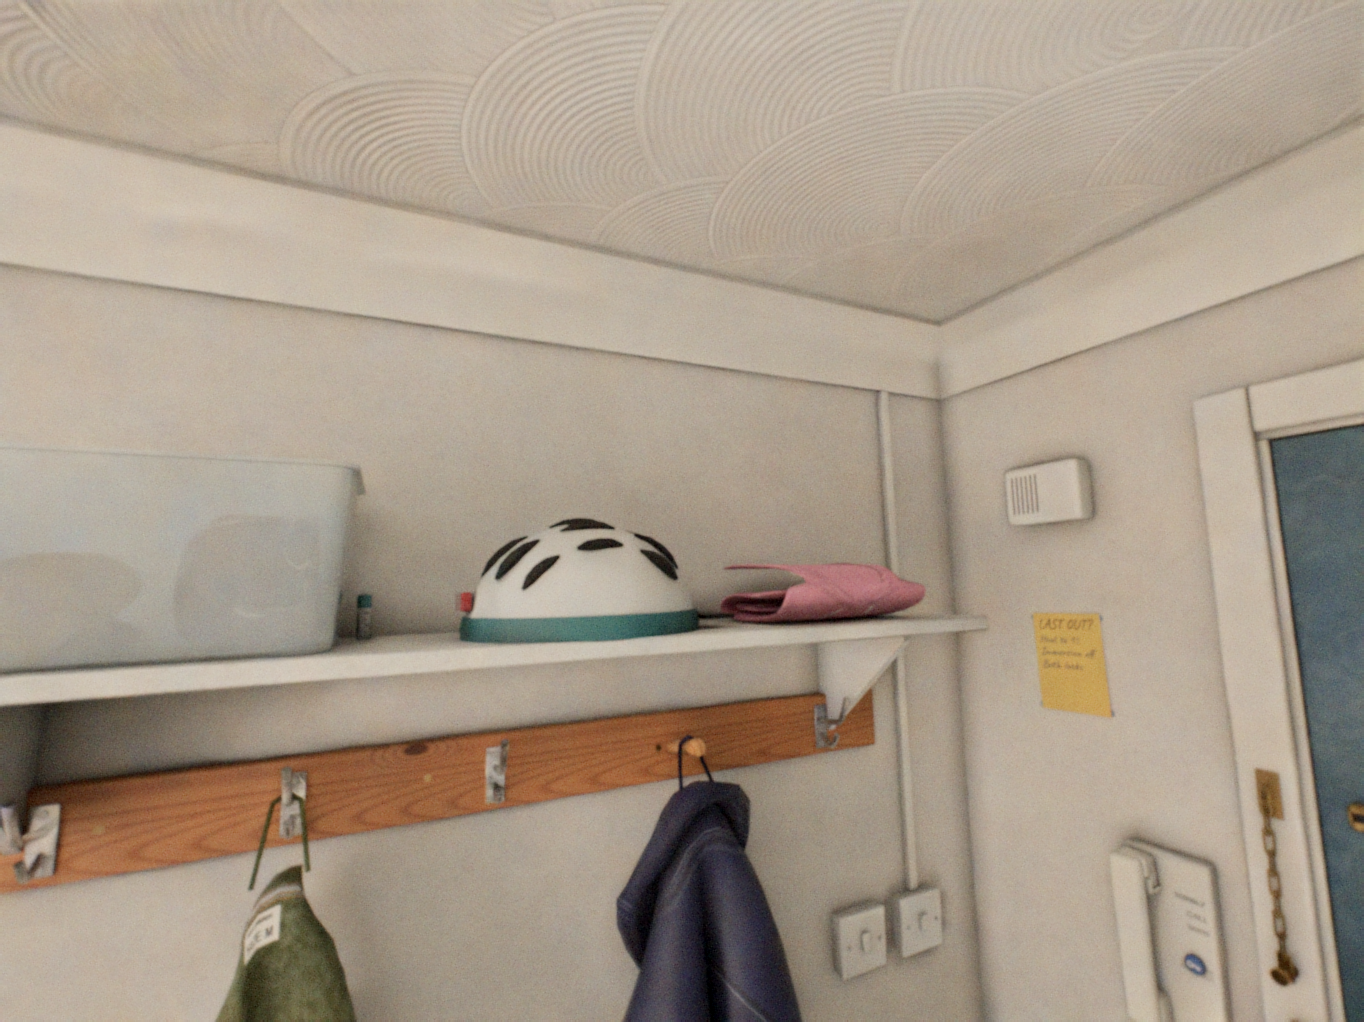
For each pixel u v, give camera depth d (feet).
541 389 2.809
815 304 3.179
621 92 1.817
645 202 2.345
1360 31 1.667
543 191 2.265
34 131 1.884
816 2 1.548
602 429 2.914
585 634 1.976
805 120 1.945
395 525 2.488
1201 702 2.611
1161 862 2.664
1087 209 2.455
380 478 2.484
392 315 2.547
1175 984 2.604
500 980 2.467
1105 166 2.197
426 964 2.364
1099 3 1.568
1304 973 2.258
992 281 3.037
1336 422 2.259
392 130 1.947
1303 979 2.260
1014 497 3.277
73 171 2.019
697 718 2.893
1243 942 2.461
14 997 1.889
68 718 2.011
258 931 1.898
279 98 1.811
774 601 2.987
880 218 2.484
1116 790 2.903
